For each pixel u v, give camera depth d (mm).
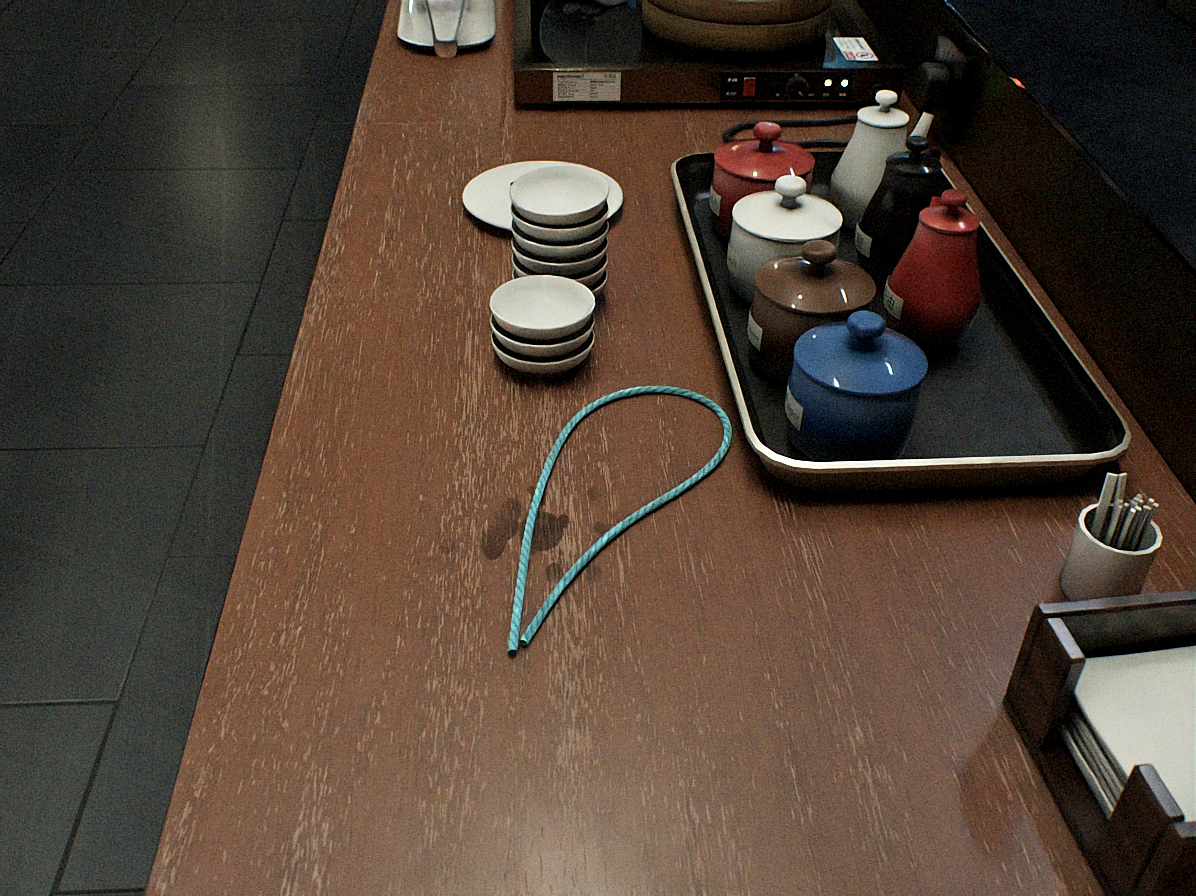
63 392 2303
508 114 1243
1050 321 857
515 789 571
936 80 1144
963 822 560
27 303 2566
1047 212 959
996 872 539
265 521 723
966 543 718
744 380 849
